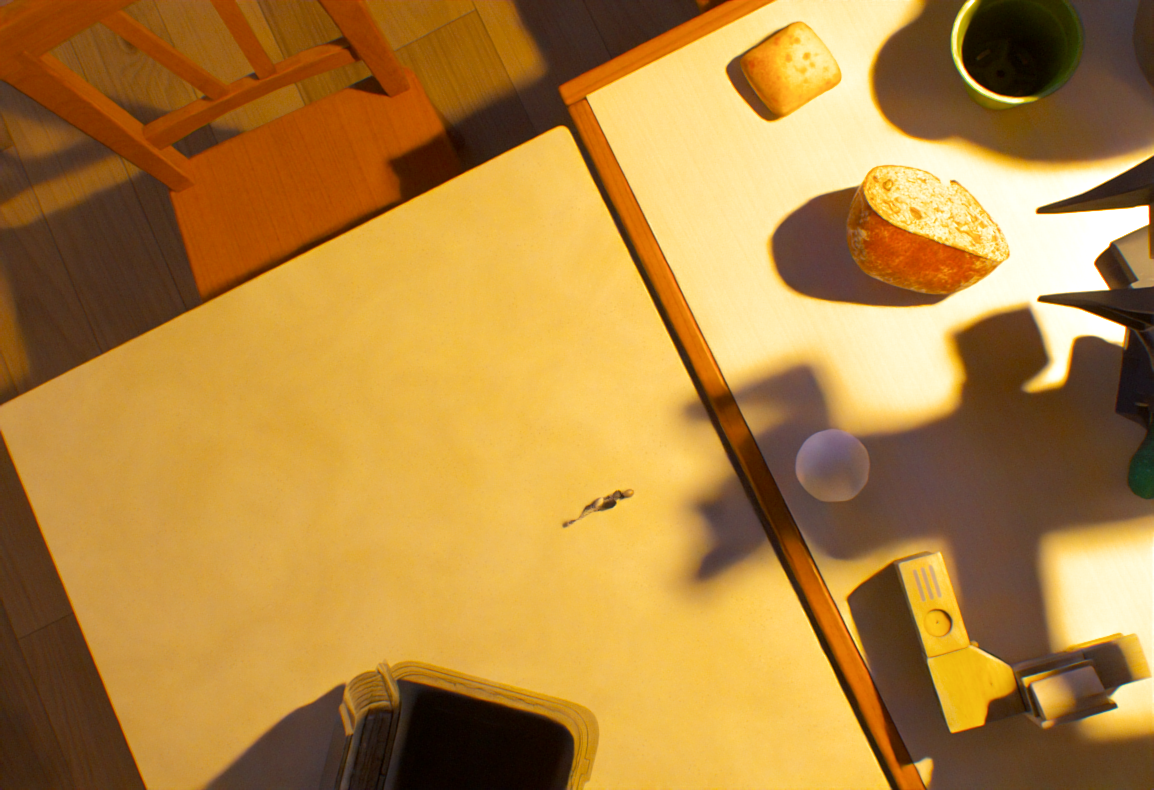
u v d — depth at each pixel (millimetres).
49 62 1538
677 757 1411
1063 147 1398
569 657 1435
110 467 1523
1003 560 1371
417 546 1468
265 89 1724
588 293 1466
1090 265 1384
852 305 1414
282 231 1831
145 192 2353
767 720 1402
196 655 1491
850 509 1396
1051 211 1040
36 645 2308
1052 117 1402
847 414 1405
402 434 1481
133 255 2346
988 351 1391
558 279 1472
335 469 1488
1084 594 1358
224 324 1519
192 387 1518
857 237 1313
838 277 1418
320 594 1478
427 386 1482
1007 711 1289
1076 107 1400
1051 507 1369
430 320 1487
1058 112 1402
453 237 1492
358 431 1488
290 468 1495
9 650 2314
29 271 2369
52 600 2312
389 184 1816
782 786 1394
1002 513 1375
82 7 1470
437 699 1449
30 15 1451
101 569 1514
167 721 1489
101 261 2353
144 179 2355
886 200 1308
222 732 1479
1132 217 1383
